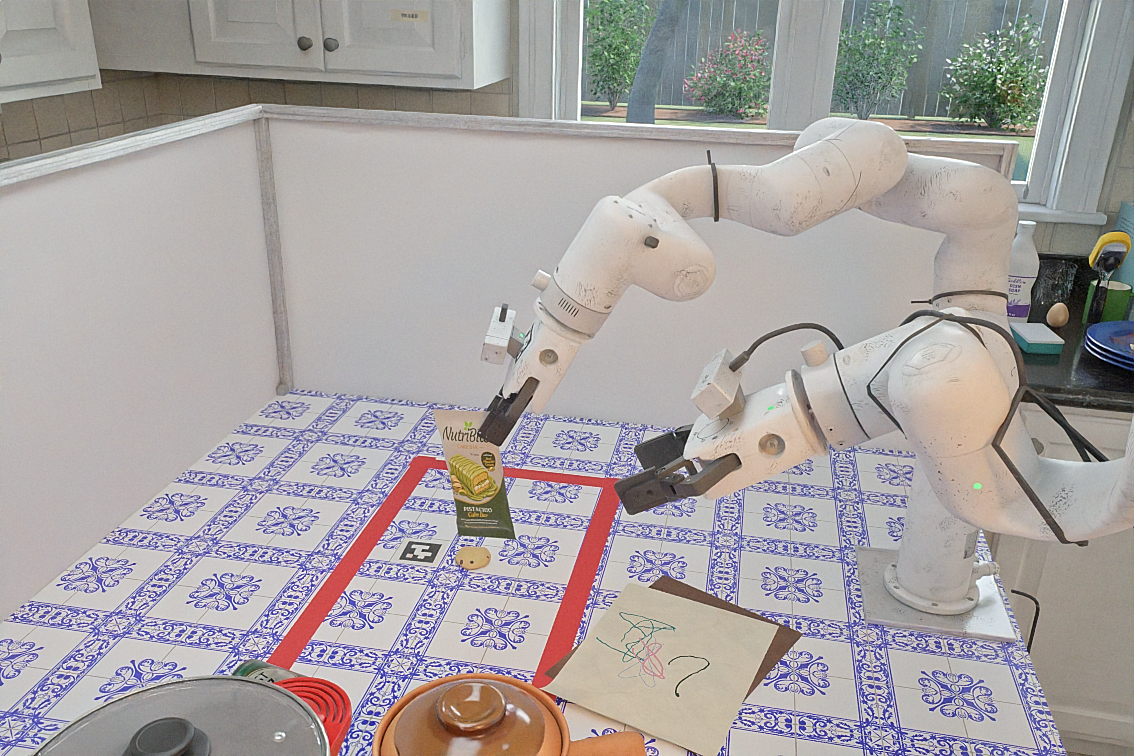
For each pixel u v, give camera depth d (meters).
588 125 1.675
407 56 2.209
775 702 1.176
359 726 1.123
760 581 1.408
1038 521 0.675
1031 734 1.140
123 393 1.489
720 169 1.091
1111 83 2.209
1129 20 2.160
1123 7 2.155
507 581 1.393
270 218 1.854
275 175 1.841
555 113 2.509
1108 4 2.164
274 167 1.835
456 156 1.760
